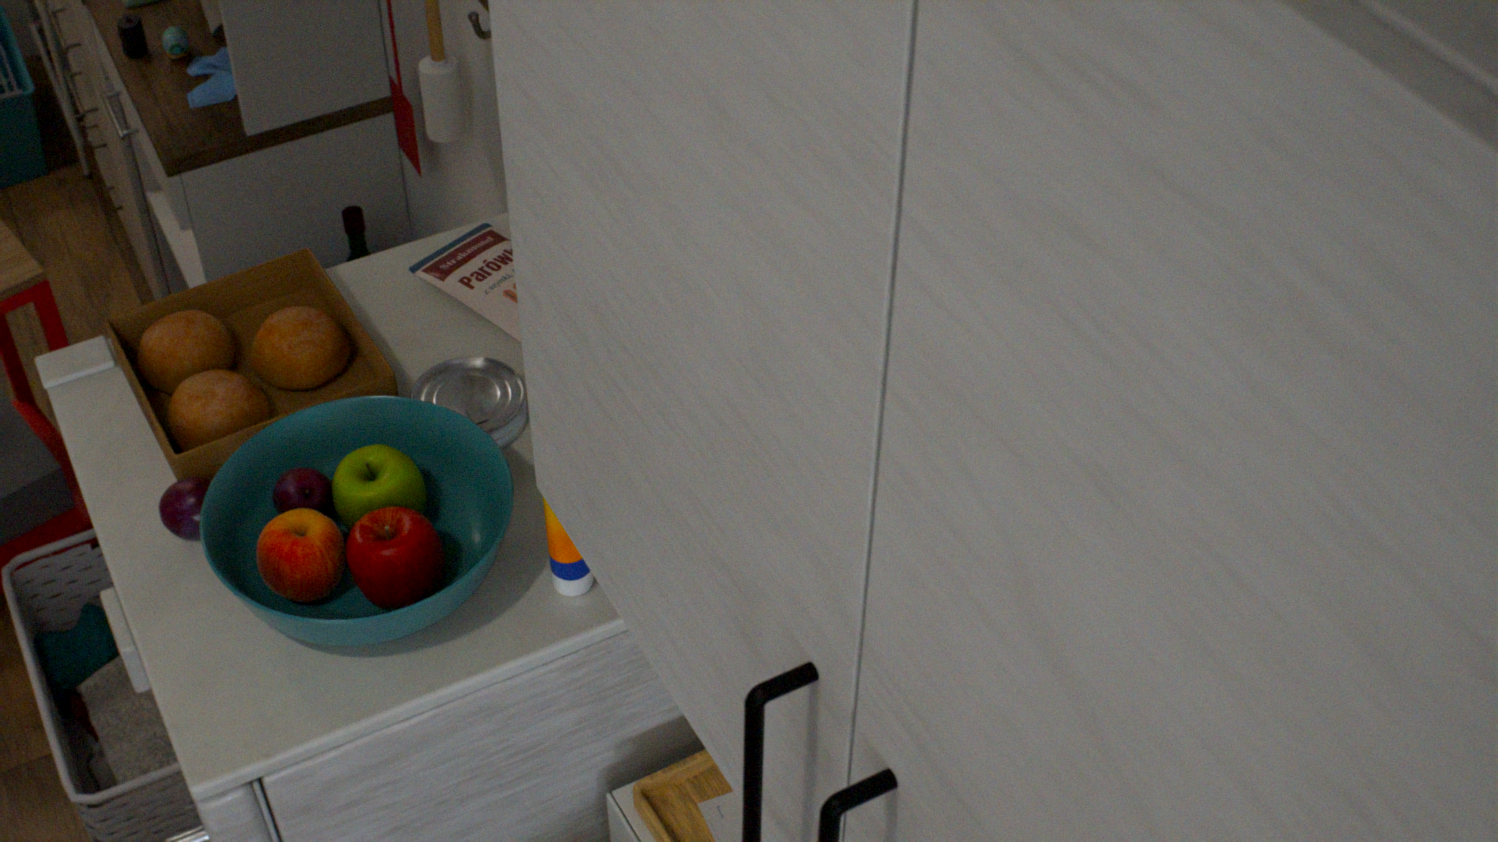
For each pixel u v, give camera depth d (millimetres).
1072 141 479
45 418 3125
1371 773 448
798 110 627
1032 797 641
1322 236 400
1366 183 380
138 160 3062
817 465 721
